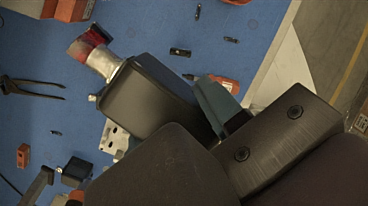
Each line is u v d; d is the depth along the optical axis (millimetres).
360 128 1253
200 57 420
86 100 439
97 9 374
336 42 1292
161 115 101
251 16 395
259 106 648
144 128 102
